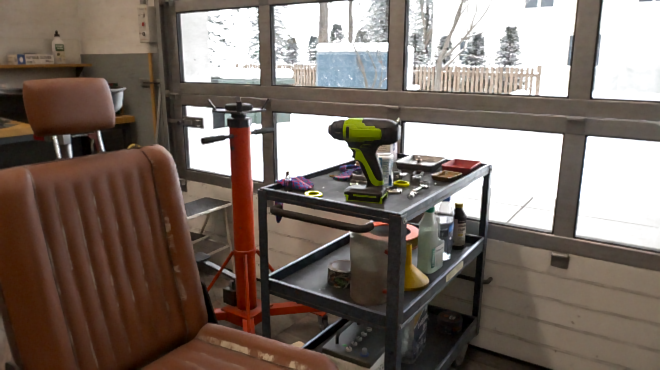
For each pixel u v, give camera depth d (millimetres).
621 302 1856
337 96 2373
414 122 2185
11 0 3121
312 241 2634
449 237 1866
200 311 1488
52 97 1218
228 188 2914
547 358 2056
